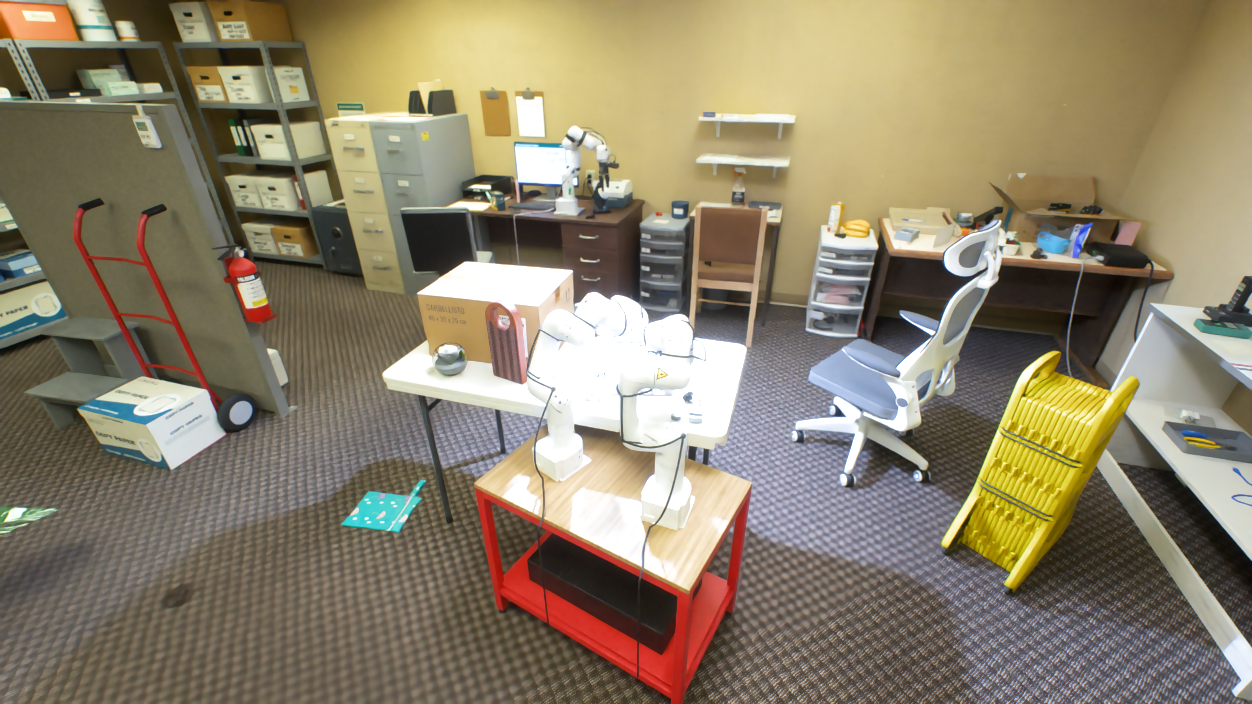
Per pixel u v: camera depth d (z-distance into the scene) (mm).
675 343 1266
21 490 2463
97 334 2730
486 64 4054
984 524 2093
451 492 2435
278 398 2907
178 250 2564
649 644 1623
